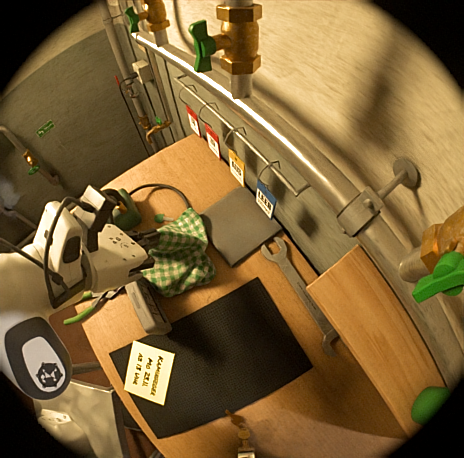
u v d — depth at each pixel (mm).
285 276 521
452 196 151
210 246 554
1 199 928
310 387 423
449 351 115
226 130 543
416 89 129
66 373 185
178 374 443
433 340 127
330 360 443
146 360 454
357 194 168
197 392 427
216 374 442
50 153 1076
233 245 538
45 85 736
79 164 1299
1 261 156
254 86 338
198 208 592
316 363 443
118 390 426
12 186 1001
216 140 452
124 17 309
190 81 537
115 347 467
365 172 253
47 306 196
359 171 262
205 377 440
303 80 245
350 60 169
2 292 141
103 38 744
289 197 469
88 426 451
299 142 188
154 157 664
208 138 486
